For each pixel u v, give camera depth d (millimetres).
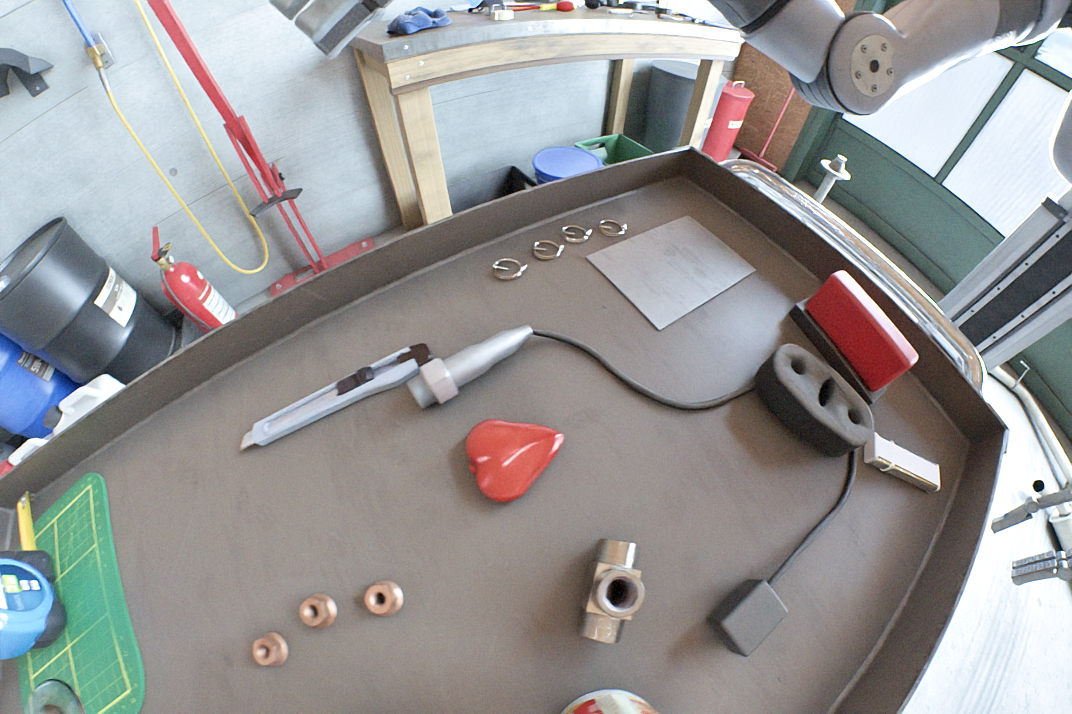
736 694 110
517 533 156
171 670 97
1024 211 835
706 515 159
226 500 154
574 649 127
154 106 604
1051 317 239
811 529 150
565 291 238
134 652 95
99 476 146
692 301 233
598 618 120
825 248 234
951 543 121
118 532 132
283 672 110
